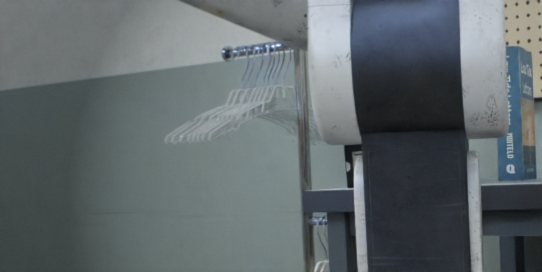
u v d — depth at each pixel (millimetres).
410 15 1046
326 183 2452
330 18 1044
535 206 1421
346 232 1657
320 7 1047
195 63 2681
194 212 2712
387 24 1043
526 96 1684
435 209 1080
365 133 1079
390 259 1087
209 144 2667
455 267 1083
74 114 2970
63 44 2983
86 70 2931
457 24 1036
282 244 2542
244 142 2596
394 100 1045
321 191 1636
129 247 2865
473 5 1035
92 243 2955
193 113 2694
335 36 1041
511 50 1630
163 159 2768
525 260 2158
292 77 2494
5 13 3132
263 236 2577
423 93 1040
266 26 1257
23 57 3093
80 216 2979
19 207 3143
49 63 3024
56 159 3028
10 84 3137
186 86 2703
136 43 2805
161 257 2793
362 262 1098
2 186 3186
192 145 2702
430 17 1042
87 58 2925
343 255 1658
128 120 2839
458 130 1072
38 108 3063
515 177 1637
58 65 3001
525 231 1478
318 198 1641
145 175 2812
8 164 3163
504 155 1640
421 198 1080
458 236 1080
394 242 1086
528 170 1679
